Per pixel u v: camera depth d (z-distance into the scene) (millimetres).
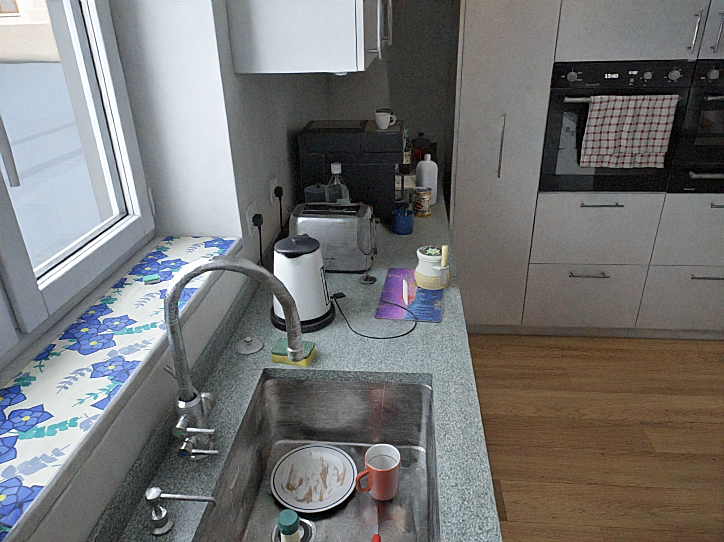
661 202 2569
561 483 2079
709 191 2526
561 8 2252
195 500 840
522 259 2762
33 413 855
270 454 1313
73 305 1166
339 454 1288
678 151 2460
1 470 748
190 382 959
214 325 1314
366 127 2068
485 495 920
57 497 735
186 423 950
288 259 1322
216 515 963
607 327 2890
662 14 2228
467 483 944
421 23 2869
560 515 1948
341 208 1749
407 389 1259
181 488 951
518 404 2499
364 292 1599
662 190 2544
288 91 2068
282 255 1344
